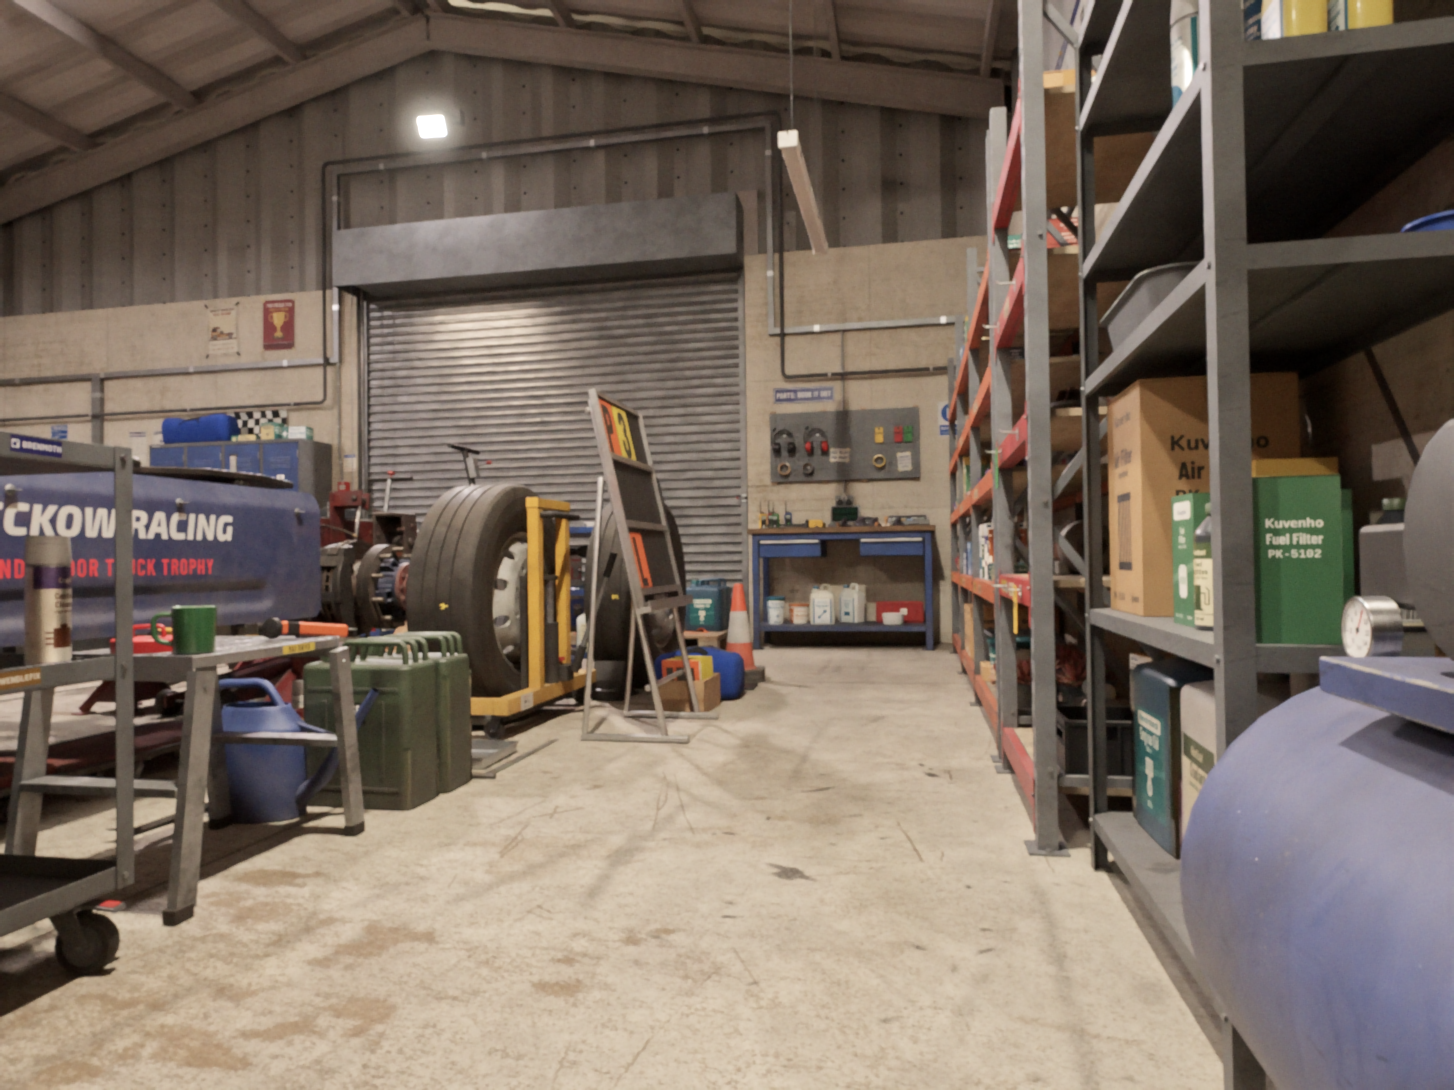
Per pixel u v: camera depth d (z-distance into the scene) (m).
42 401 8.968
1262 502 1.141
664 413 7.765
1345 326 1.508
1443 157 1.326
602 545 4.595
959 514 5.226
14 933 1.690
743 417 7.602
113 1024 1.346
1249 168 1.474
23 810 1.832
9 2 6.850
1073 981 1.440
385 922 1.717
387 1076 1.199
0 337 9.080
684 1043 1.271
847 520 7.182
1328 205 1.635
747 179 7.639
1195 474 1.660
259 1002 1.408
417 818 2.421
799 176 4.530
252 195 8.656
